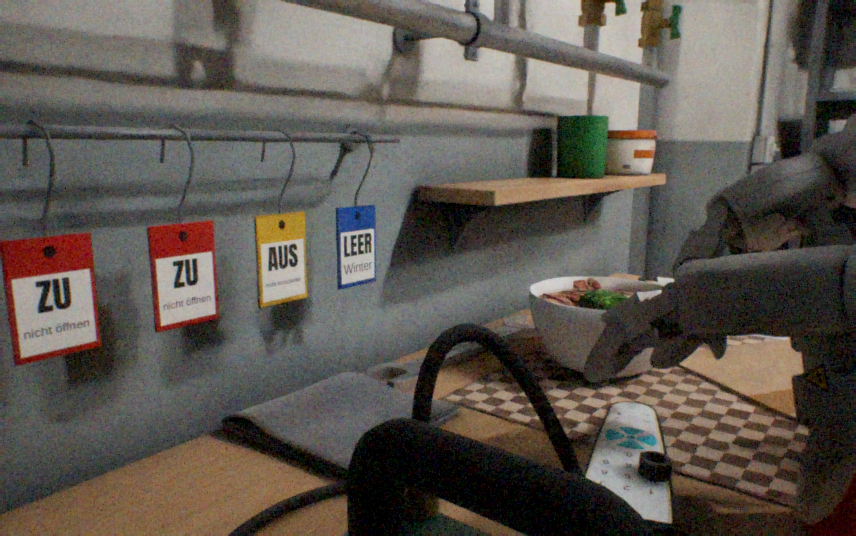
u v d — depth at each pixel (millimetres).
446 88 766
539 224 997
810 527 396
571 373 685
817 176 435
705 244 446
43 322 380
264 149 513
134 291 488
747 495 449
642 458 428
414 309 770
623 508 204
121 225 474
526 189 727
